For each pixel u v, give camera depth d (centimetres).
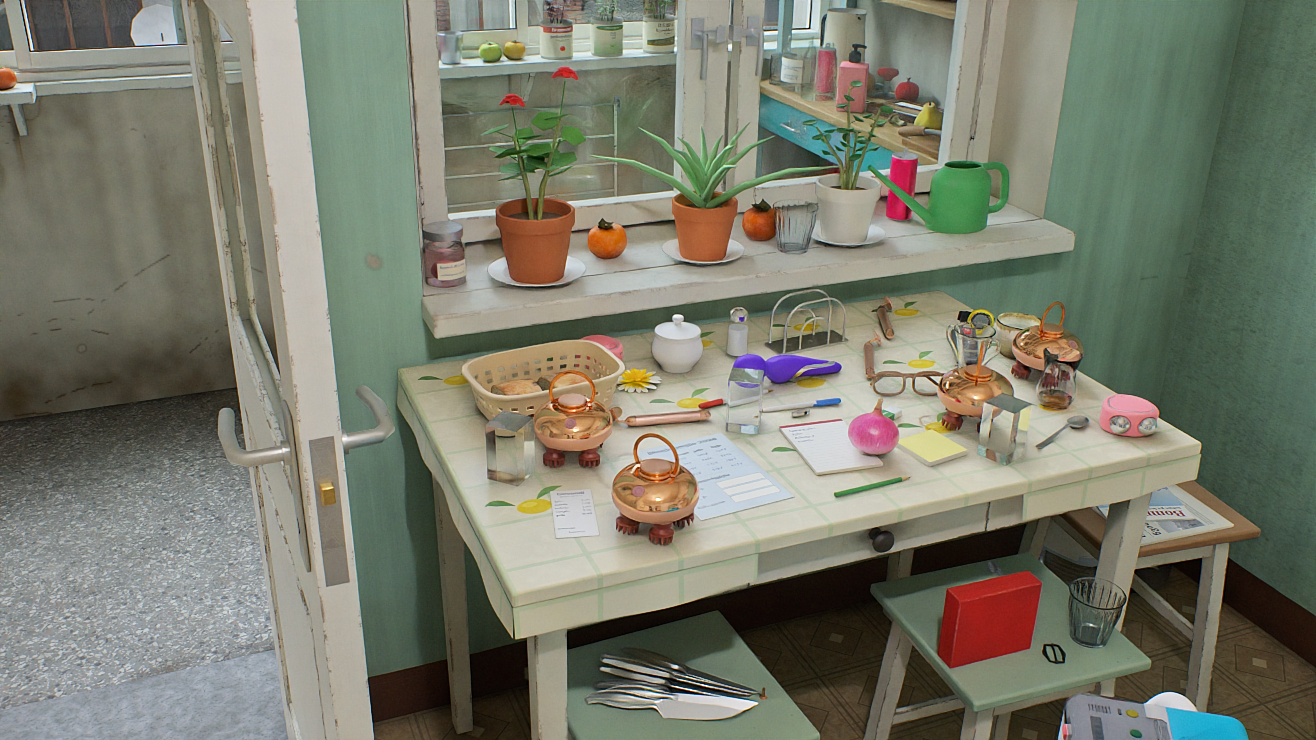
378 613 222.8
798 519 161.6
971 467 175.4
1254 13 243.1
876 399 195.5
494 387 189.1
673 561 152.6
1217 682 247.8
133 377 353.0
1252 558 264.0
